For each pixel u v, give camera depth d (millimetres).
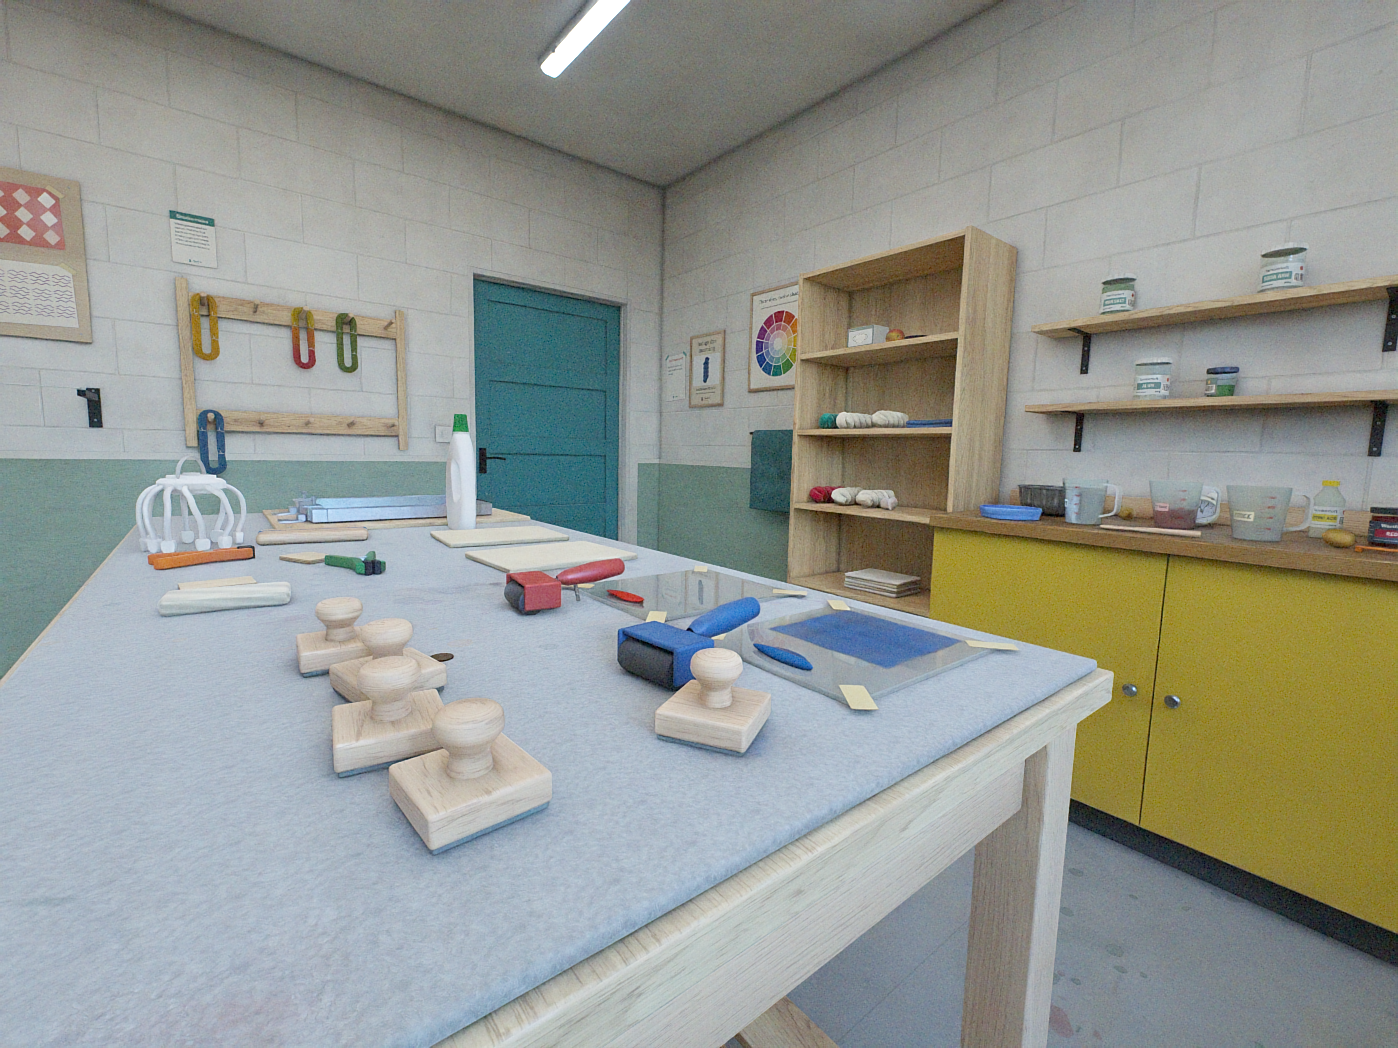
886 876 483
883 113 2759
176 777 379
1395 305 1600
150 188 2520
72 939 255
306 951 252
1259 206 1800
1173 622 1550
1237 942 1383
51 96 2323
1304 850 1381
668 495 4207
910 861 505
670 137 3413
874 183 2814
